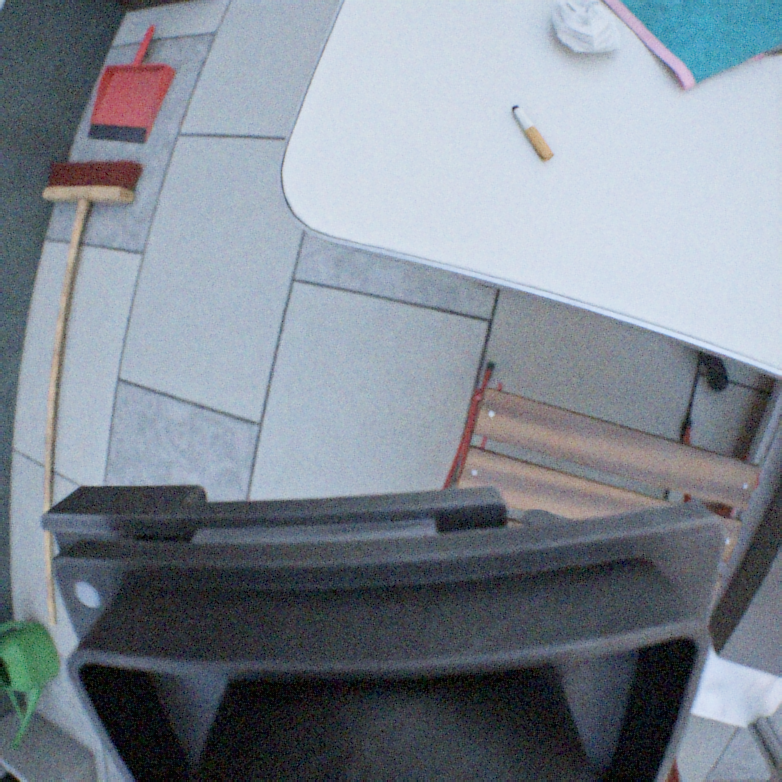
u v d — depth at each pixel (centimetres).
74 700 133.5
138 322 122.3
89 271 126.4
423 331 106.8
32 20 95.5
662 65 27.9
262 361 114.6
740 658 69.5
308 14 112.2
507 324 103.2
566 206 29.7
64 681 134.0
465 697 5.5
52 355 124.8
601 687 7.8
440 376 106.2
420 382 107.1
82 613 7.6
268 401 114.4
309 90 33.3
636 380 97.6
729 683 78.6
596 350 99.4
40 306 131.2
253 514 9.0
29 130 111.8
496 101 30.5
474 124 30.8
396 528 8.8
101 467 125.8
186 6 120.9
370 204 32.3
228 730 5.6
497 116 30.5
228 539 8.7
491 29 30.4
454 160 31.2
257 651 5.9
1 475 131.2
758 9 24.3
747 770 88.6
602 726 8.0
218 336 117.1
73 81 119.6
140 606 6.8
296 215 33.6
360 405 109.8
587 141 29.3
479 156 30.8
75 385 127.7
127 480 123.8
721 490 52.6
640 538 7.2
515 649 5.6
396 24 31.8
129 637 6.0
